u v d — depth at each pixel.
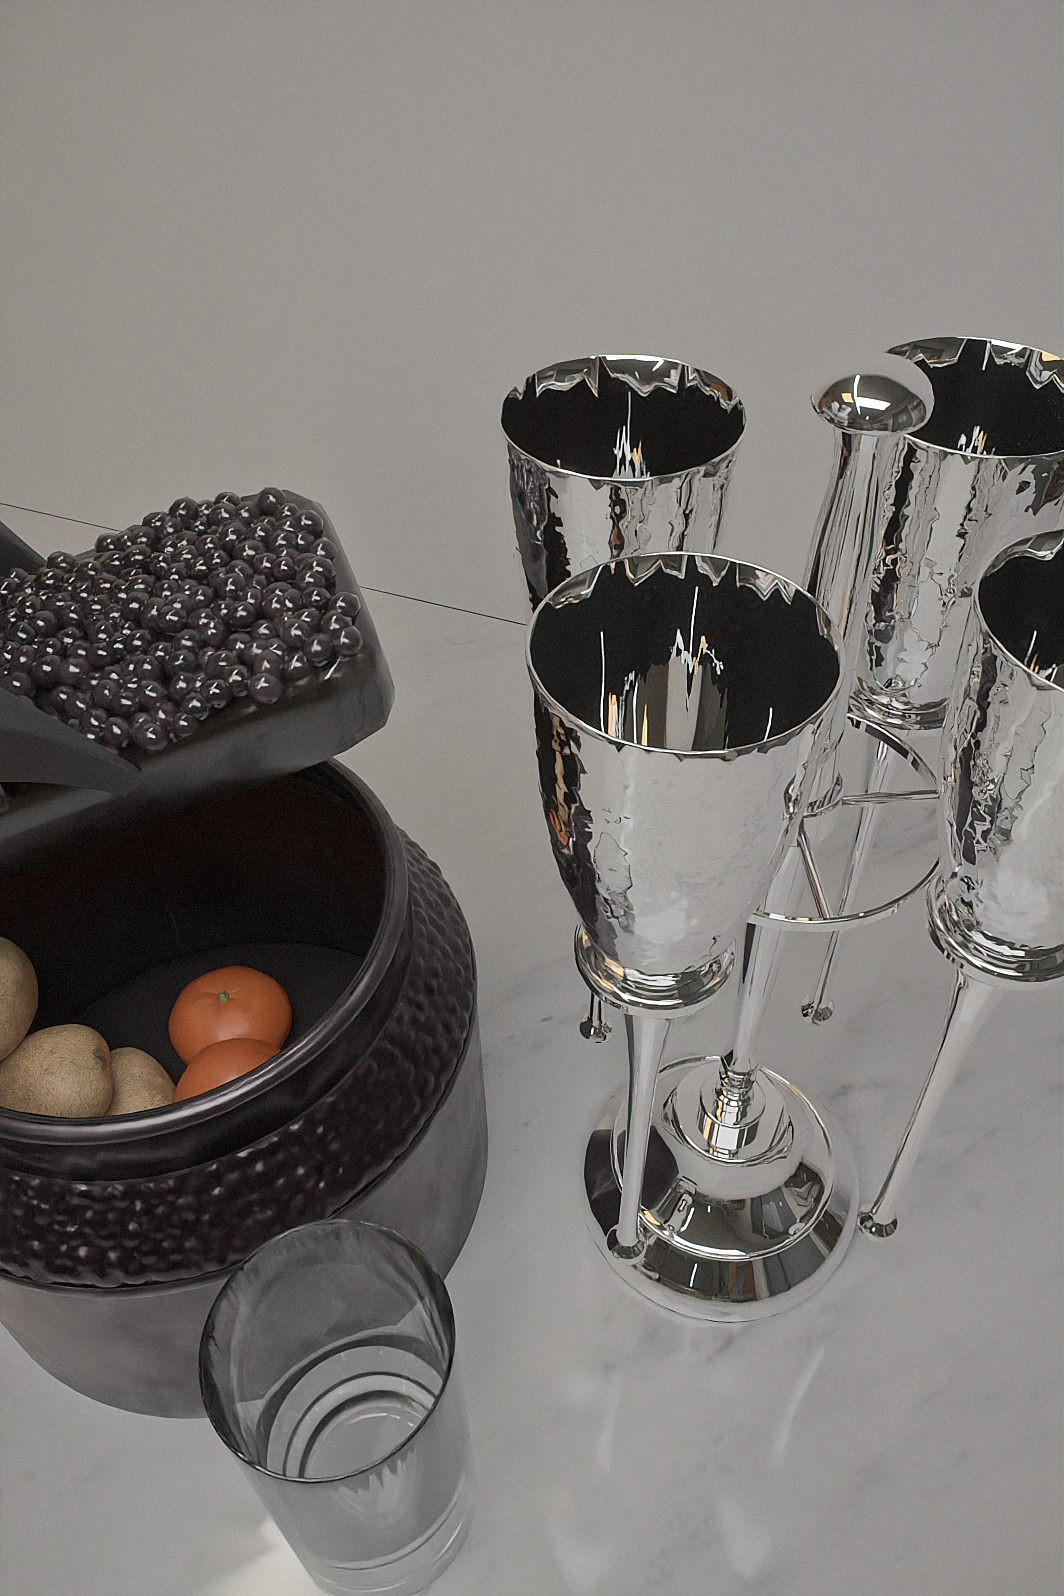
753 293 0.594
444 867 0.652
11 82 0.664
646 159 0.569
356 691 0.348
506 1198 0.522
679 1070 0.528
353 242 0.654
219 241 0.684
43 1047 0.476
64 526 0.883
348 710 0.351
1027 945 0.301
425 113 0.593
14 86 0.665
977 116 0.509
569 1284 0.496
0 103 0.675
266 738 0.345
